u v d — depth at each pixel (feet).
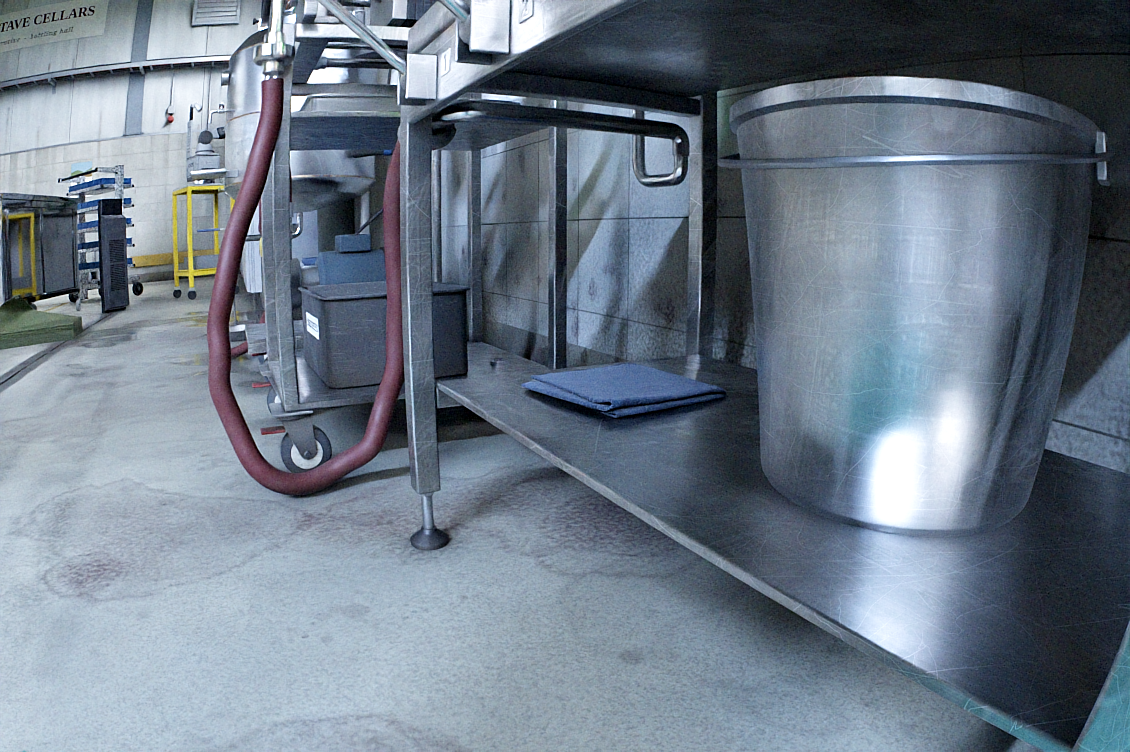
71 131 21.575
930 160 0.878
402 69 1.852
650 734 1.511
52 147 21.259
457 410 4.610
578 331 4.890
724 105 3.253
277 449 3.681
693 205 2.932
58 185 21.817
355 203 11.988
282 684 1.630
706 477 1.474
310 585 2.198
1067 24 1.131
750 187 1.281
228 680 1.607
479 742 1.477
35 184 21.196
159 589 2.037
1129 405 1.620
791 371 1.239
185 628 1.827
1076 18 1.074
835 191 1.045
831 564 1.045
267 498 2.956
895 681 1.623
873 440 1.113
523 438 1.781
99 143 22.433
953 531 1.097
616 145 4.187
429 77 1.858
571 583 2.296
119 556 2.229
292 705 1.546
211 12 23.484
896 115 0.927
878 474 1.121
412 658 1.820
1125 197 1.541
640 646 1.907
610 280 4.435
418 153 2.236
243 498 2.936
